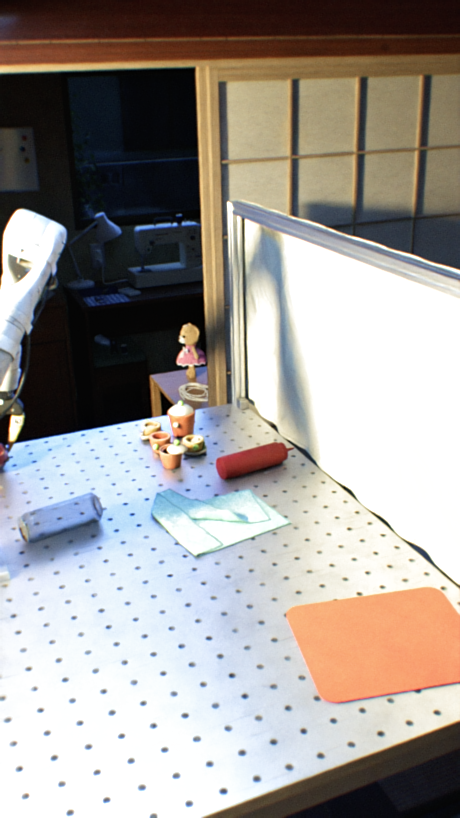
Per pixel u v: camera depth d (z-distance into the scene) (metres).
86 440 2.137
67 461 2.025
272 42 2.088
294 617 1.428
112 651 1.361
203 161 2.207
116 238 4.198
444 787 2.086
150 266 4.153
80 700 1.256
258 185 2.271
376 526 1.706
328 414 1.868
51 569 1.589
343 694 1.250
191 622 1.427
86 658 1.346
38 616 1.453
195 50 2.024
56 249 1.567
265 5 2.029
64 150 3.944
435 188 2.487
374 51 2.199
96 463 2.011
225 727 1.200
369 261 1.530
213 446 2.084
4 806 1.076
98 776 1.119
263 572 1.562
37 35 1.863
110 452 2.067
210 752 1.154
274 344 2.109
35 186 3.946
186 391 2.788
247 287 2.194
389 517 1.711
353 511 1.765
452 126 2.430
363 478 1.769
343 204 2.390
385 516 1.728
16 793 1.096
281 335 2.031
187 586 1.526
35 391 3.907
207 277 2.335
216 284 2.315
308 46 2.127
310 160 2.301
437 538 1.554
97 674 1.310
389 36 2.203
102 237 4.019
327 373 1.839
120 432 2.178
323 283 1.796
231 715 1.220
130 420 4.318
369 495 1.758
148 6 1.929
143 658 1.343
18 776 1.122
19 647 1.376
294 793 1.112
